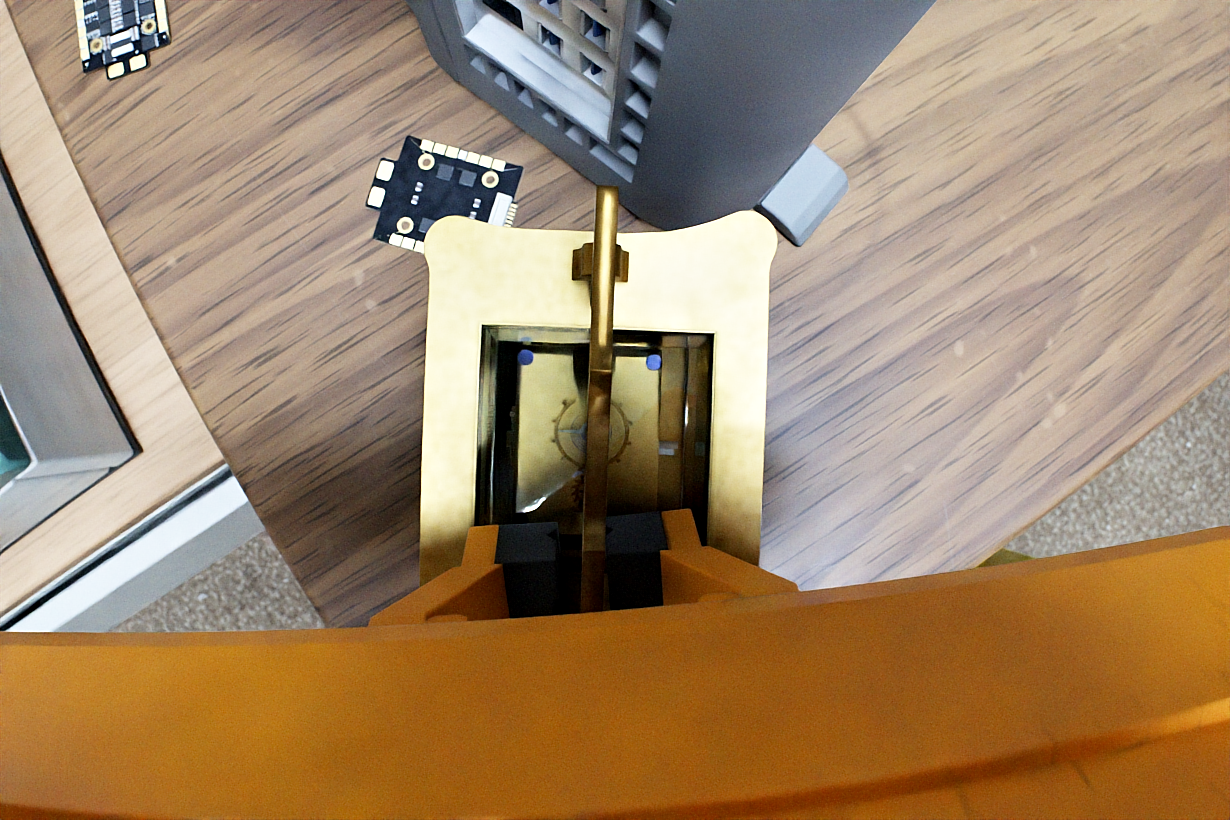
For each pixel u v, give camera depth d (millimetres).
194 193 291
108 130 291
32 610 915
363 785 87
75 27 291
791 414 296
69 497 386
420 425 292
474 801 85
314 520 290
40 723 95
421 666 106
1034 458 299
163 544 623
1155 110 304
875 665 100
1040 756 84
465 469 173
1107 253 301
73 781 86
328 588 290
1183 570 109
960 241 300
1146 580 108
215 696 101
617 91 194
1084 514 1051
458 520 173
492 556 152
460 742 93
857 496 296
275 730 95
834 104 171
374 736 94
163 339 290
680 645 107
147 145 291
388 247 293
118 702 99
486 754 91
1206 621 98
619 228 296
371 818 82
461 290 174
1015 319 300
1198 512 1057
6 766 87
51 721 95
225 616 1014
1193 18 306
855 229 298
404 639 112
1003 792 82
